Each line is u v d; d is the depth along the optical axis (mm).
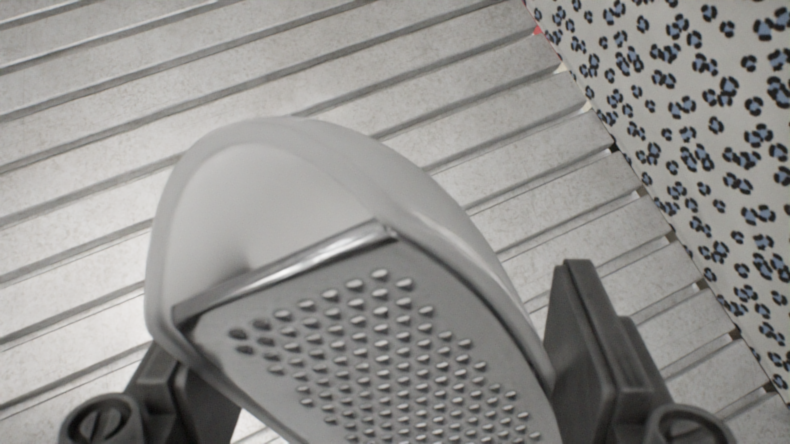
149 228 432
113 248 412
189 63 471
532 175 462
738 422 407
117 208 423
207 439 104
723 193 394
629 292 434
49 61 461
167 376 92
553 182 462
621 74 441
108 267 407
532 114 482
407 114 472
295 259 82
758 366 423
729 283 421
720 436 84
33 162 442
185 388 94
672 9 373
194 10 495
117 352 388
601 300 107
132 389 101
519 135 488
